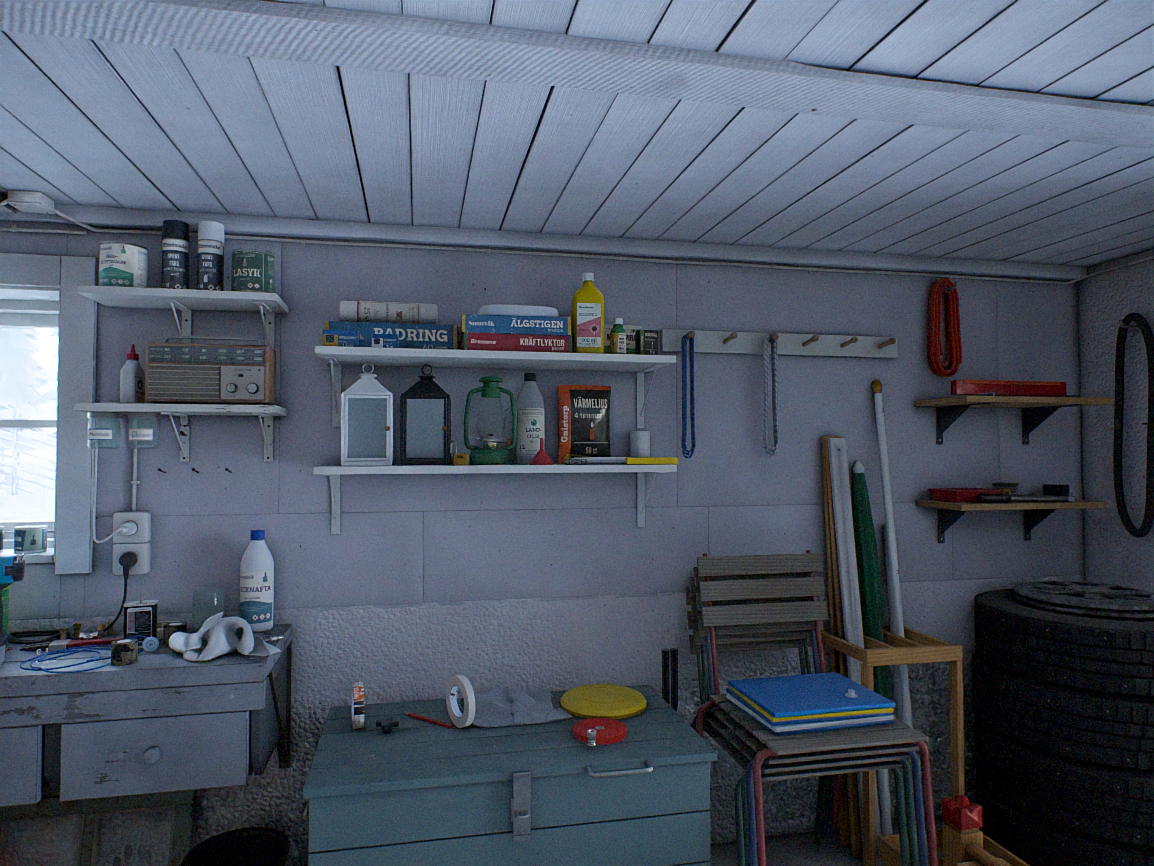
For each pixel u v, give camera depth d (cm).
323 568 210.8
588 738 173.5
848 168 171.6
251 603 196.9
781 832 237.5
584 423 220.2
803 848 229.8
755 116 145.6
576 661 225.4
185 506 203.8
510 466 197.5
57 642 180.9
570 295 228.2
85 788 162.1
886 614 247.5
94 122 147.3
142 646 182.3
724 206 198.9
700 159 167.0
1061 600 214.3
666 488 232.8
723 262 238.3
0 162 167.8
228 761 168.3
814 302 245.4
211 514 205.3
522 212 203.5
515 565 222.2
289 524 209.2
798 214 205.3
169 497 203.1
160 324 204.0
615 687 209.6
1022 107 136.9
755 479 239.0
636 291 232.6
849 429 246.7
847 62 125.2
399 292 217.5
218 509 205.6
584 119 146.3
